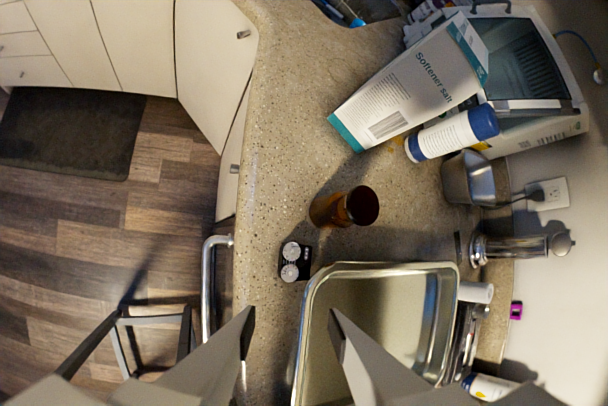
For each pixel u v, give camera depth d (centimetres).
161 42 62.0
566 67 21.5
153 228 93.8
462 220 45.2
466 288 38.9
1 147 54.1
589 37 19.1
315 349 25.4
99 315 72.8
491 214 48.2
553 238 30.6
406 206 36.6
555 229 32.5
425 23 40.4
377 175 34.7
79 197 78.5
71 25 41.3
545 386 21.9
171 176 101.5
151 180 96.8
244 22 37.5
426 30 40.5
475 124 26.2
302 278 24.8
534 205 38.0
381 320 30.6
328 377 25.3
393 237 34.1
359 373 5.8
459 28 16.6
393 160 37.0
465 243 44.6
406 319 32.9
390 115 24.8
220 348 6.2
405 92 21.4
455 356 35.3
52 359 52.0
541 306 31.5
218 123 79.9
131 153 93.5
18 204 59.5
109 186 86.7
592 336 16.8
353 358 6.6
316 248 28.1
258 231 25.4
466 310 37.4
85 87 76.0
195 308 95.2
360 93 25.4
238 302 23.5
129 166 92.4
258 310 23.7
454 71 16.4
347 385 26.2
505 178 45.3
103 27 48.0
